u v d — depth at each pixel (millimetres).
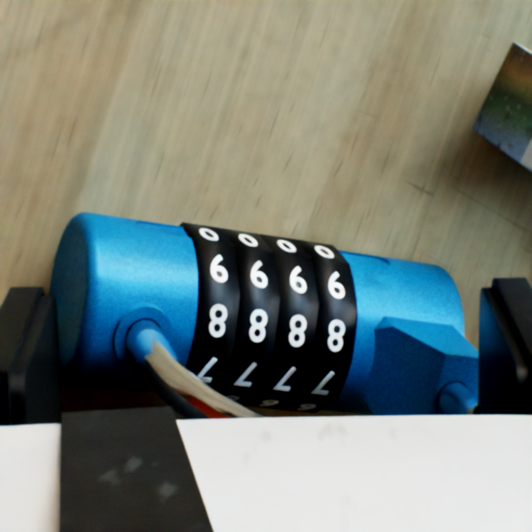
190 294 258
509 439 177
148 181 276
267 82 278
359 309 271
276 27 275
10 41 260
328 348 268
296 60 278
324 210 290
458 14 286
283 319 264
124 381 261
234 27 272
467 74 291
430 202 297
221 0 270
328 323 268
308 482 161
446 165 295
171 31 269
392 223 295
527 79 269
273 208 286
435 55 287
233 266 263
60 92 266
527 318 234
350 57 282
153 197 277
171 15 268
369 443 174
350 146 287
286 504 155
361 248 295
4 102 263
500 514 154
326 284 270
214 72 274
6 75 262
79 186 272
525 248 307
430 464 167
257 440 176
